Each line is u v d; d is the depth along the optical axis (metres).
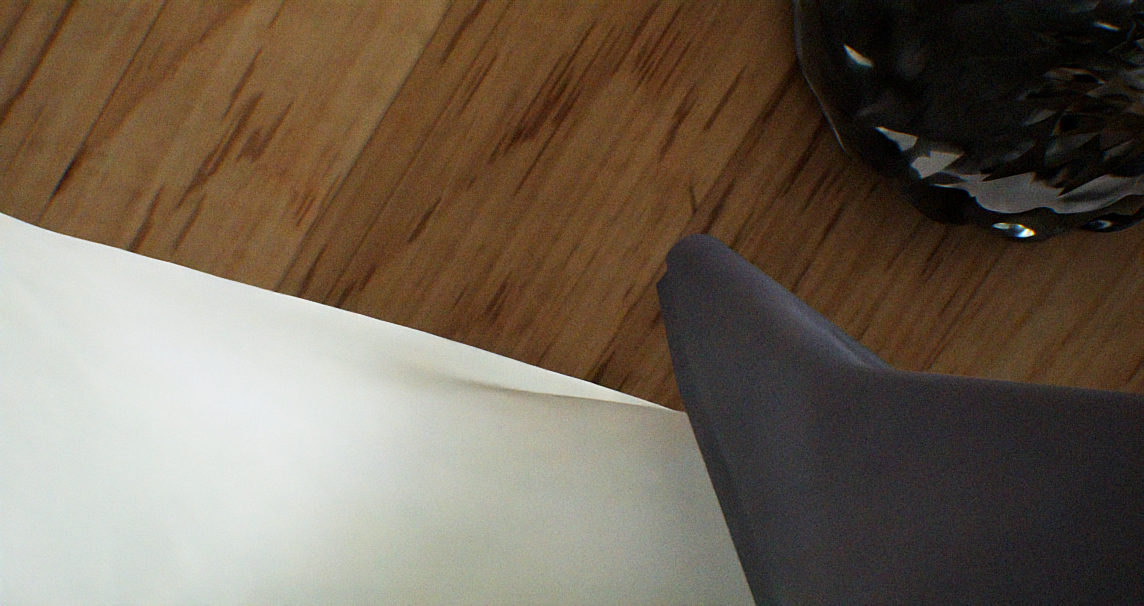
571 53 0.319
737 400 0.105
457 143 0.320
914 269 0.351
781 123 0.334
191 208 0.313
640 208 0.333
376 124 0.315
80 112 0.302
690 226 0.337
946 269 0.353
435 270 0.327
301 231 0.319
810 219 0.342
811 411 0.098
